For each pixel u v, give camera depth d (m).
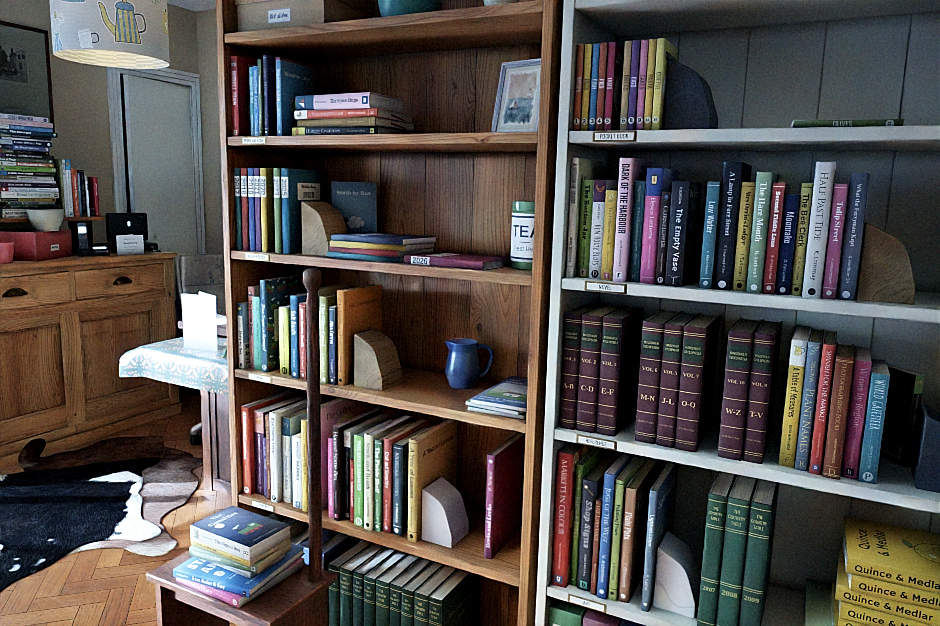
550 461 1.487
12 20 3.651
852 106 1.380
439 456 1.772
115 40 2.696
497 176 1.751
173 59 4.533
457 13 1.449
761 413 1.298
